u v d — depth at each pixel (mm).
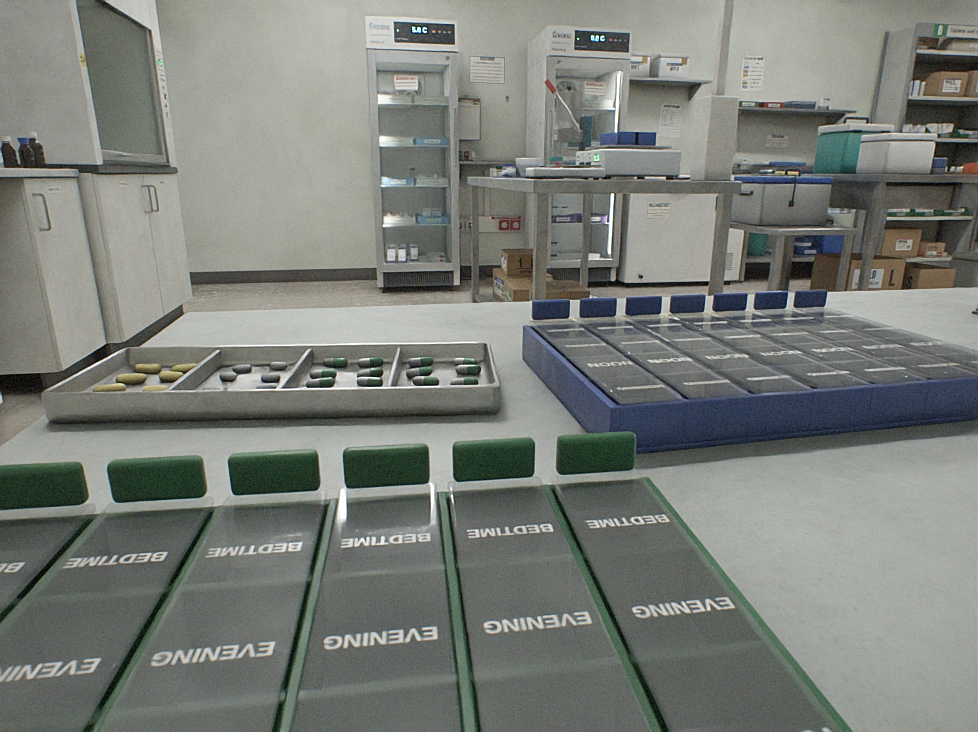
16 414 2273
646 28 5028
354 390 301
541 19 4865
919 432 292
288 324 495
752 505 227
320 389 300
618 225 4709
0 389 2534
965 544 203
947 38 5241
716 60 1947
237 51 4548
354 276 5158
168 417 298
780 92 5381
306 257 5048
